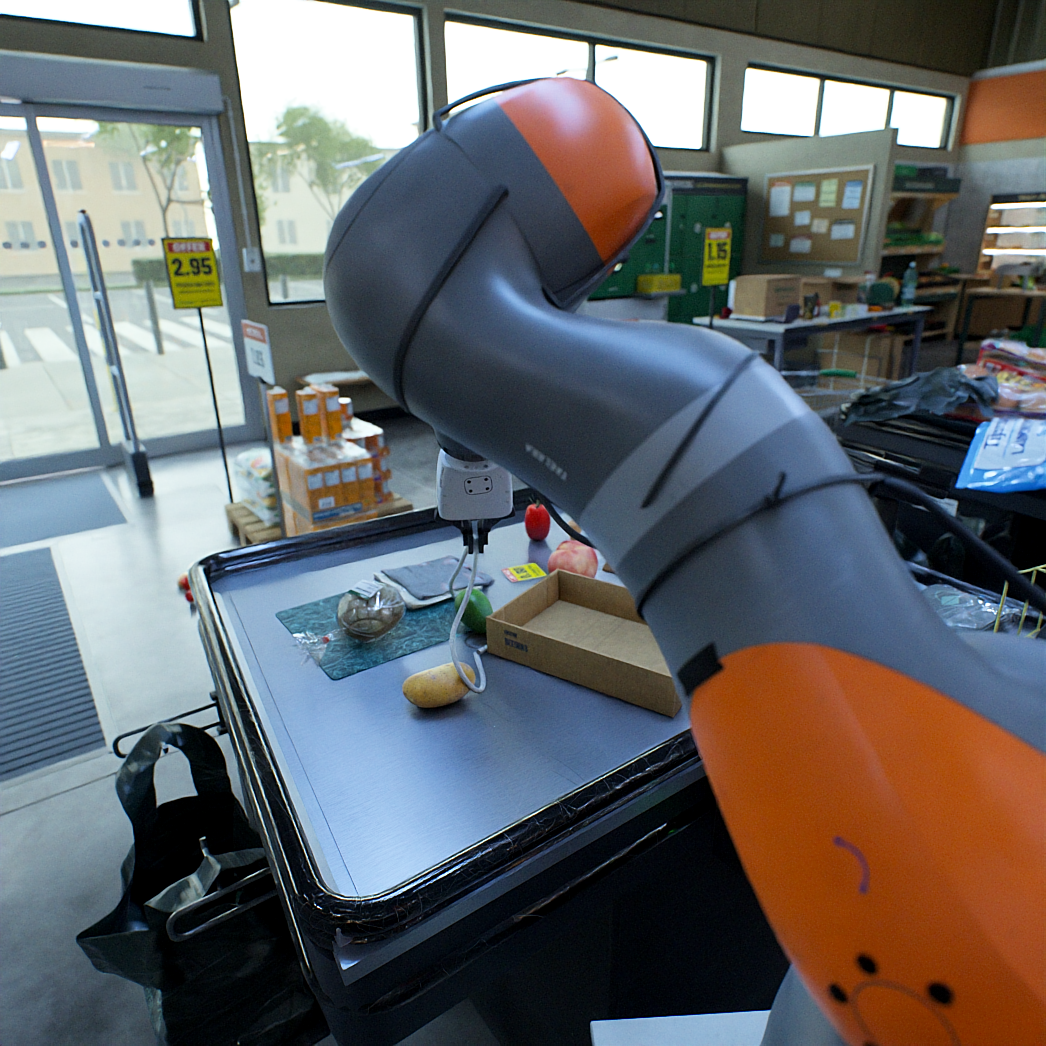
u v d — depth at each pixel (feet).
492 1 18.646
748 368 1.199
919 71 29.314
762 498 1.095
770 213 23.463
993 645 1.139
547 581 3.985
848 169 21.113
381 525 5.073
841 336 18.925
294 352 18.308
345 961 2.115
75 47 14.228
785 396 1.199
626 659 3.543
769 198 23.377
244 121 16.439
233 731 3.474
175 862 4.157
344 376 18.118
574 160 1.325
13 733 7.625
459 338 1.273
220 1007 3.529
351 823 2.611
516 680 3.427
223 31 15.536
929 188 29.508
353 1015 2.300
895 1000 0.862
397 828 2.585
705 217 22.939
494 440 1.325
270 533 11.409
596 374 1.201
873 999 0.883
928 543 7.580
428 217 1.302
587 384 1.200
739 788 1.046
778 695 1.003
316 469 9.452
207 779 4.112
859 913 0.886
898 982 0.857
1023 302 29.982
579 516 1.307
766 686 1.018
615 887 2.848
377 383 1.453
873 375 18.462
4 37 13.607
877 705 0.933
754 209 23.958
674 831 2.902
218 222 16.629
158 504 14.174
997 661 1.086
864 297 17.153
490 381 1.261
